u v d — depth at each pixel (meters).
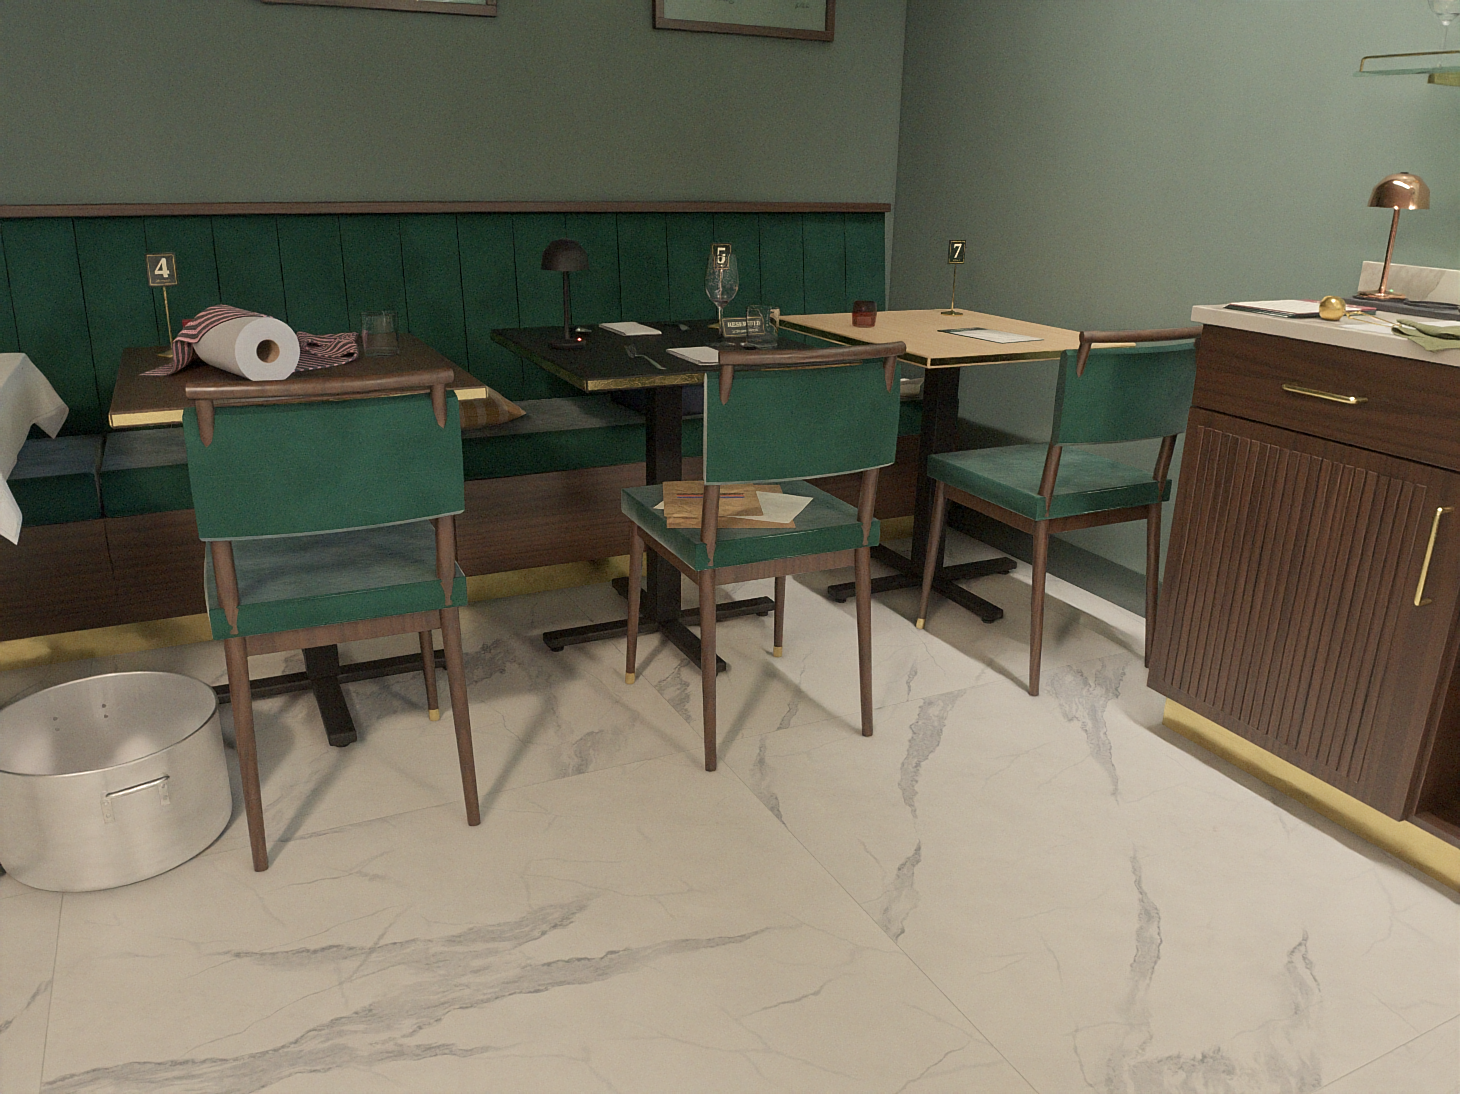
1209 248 2.696
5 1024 1.527
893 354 2.076
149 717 2.118
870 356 2.038
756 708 2.499
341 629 1.874
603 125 3.325
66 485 2.500
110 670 2.613
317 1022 1.554
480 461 2.915
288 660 2.688
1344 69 2.320
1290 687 2.067
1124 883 1.900
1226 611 2.180
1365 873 1.932
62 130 2.731
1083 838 2.029
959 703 2.540
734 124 3.505
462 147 3.167
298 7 2.878
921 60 3.607
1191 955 1.723
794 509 2.325
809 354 1.973
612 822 2.054
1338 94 2.340
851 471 2.138
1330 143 2.373
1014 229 3.318
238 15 2.823
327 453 1.691
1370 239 2.322
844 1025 1.572
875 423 2.126
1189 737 2.389
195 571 2.683
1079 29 2.976
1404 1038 1.553
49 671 2.600
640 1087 1.458
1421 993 1.641
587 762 2.259
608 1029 1.557
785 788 2.178
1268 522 2.066
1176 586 2.288
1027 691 2.604
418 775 2.196
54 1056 1.475
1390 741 1.899
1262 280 2.574
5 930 1.717
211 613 1.759
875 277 3.822
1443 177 2.166
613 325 2.882
